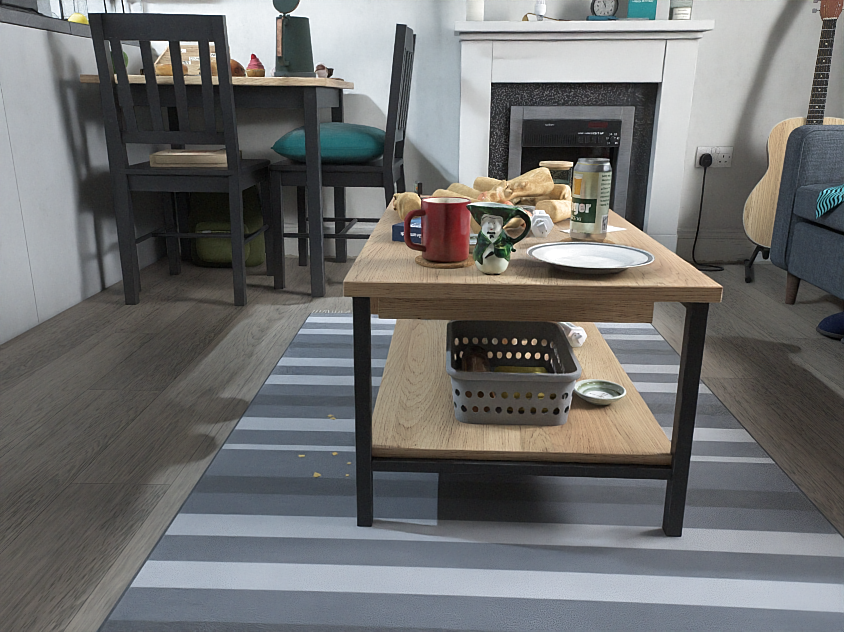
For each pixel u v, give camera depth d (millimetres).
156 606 1013
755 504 1275
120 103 2446
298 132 2588
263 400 1694
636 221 3048
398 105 2503
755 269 3061
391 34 2984
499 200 1605
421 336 1717
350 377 1836
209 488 1313
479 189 1863
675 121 2871
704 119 3029
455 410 1266
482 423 1254
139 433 1541
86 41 2543
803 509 1263
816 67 2736
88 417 1617
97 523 1218
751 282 2844
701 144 3057
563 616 995
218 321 2311
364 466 1165
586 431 1230
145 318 2338
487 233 1090
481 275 1104
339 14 2971
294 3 2370
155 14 2206
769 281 2860
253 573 1081
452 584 1058
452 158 3115
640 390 1766
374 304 1324
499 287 1059
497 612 1002
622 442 1192
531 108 2915
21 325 2180
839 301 2581
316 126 2428
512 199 1776
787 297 2539
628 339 2141
